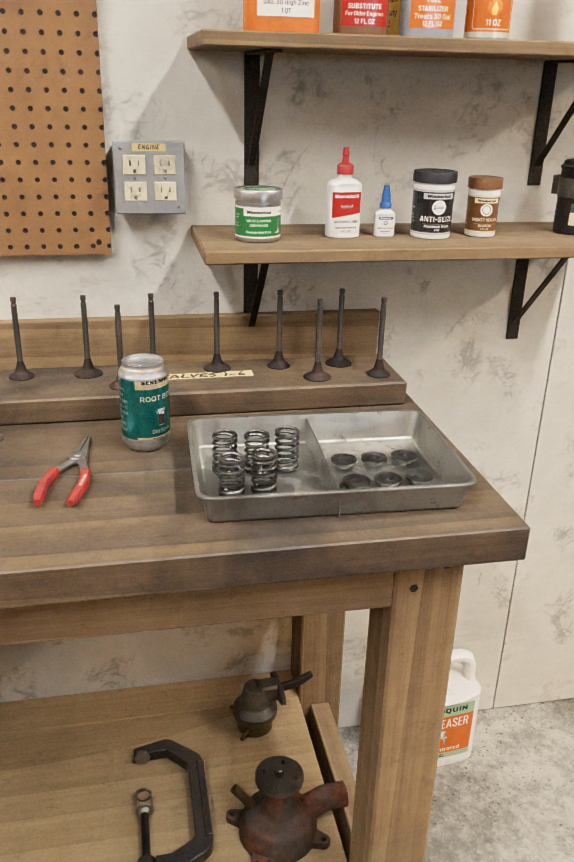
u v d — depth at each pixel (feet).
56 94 3.865
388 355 4.843
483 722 6.097
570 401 5.221
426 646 3.353
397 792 3.676
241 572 2.834
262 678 5.540
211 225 4.315
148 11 3.870
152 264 4.358
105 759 4.856
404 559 2.947
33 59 3.787
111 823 4.443
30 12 3.709
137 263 4.341
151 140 4.064
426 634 3.327
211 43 3.325
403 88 4.237
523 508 5.498
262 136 4.200
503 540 2.999
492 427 5.188
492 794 5.482
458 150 4.424
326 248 3.800
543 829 5.234
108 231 4.166
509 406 5.149
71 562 2.719
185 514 3.032
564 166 4.193
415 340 4.837
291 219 4.403
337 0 3.620
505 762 5.743
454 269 4.701
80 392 3.826
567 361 5.096
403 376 4.919
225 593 3.070
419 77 4.230
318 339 3.998
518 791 5.510
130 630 3.056
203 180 4.232
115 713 5.207
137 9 3.858
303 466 3.419
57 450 3.521
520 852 5.074
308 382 4.018
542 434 5.283
